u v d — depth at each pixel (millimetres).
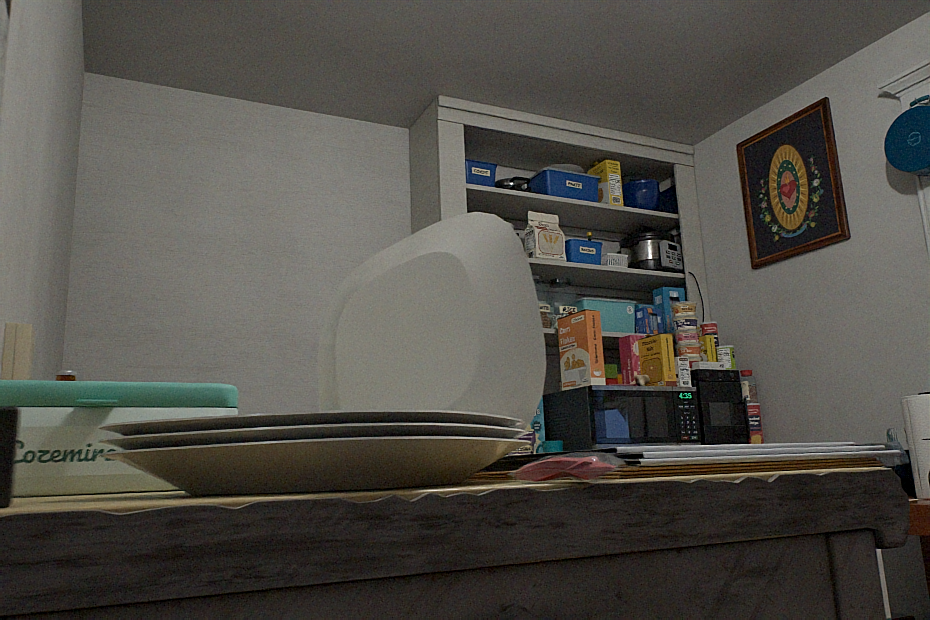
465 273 600
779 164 3167
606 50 2787
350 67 2846
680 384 3018
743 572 426
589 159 3520
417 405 581
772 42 2782
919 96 2617
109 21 2509
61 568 277
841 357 2863
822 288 2957
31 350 1187
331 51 2731
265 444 346
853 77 2885
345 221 3146
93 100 2802
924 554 2061
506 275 595
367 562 326
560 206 3343
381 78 2934
